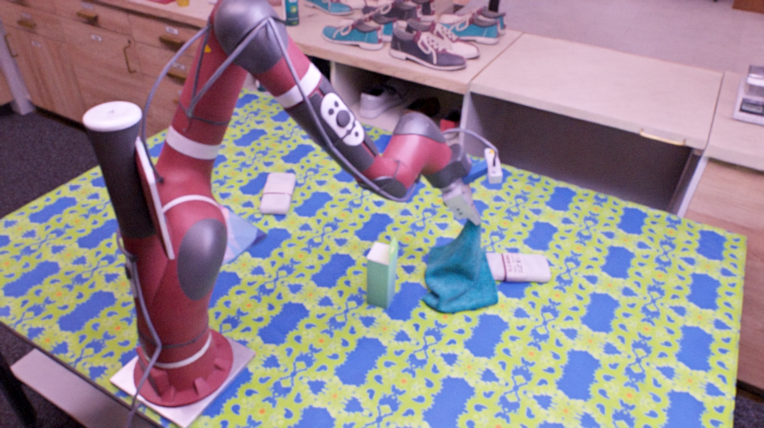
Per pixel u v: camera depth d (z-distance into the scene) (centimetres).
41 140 342.7
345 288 144.8
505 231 164.5
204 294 104.4
